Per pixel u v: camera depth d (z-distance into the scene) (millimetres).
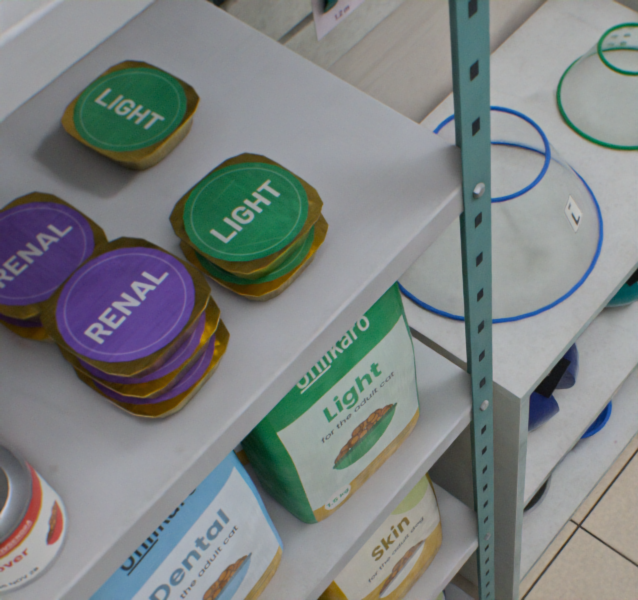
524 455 1311
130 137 744
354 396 865
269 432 816
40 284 655
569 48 1409
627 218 1274
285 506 966
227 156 768
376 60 1215
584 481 1844
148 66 776
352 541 978
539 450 1507
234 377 680
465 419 1048
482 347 965
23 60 389
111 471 650
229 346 691
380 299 838
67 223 677
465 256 888
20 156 770
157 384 621
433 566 1344
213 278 686
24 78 394
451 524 1370
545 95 1370
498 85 1379
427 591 1328
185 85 767
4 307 648
